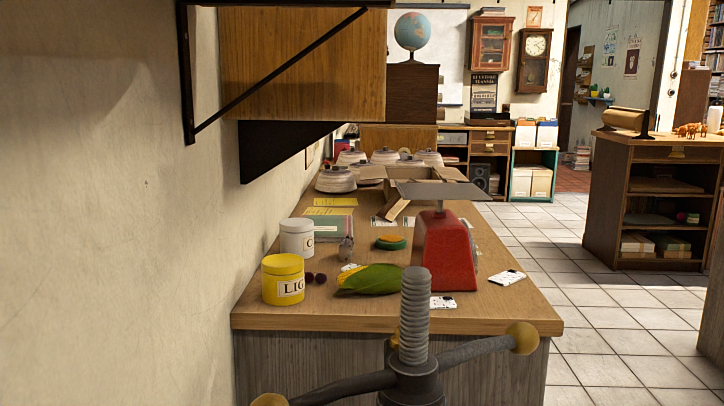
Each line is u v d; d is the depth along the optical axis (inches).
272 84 34.35
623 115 143.82
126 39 21.30
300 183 73.14
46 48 16.13
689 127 152.33
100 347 19.71
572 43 366.93
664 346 105.50
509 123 218.55
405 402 22.25
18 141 14.94
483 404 39.60
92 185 18.93
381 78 34.09
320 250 51.24
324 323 37.62
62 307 17.23
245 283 42.25
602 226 153.47
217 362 34.90
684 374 95.54
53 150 16.59
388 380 22.29
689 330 112.42
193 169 29.53
